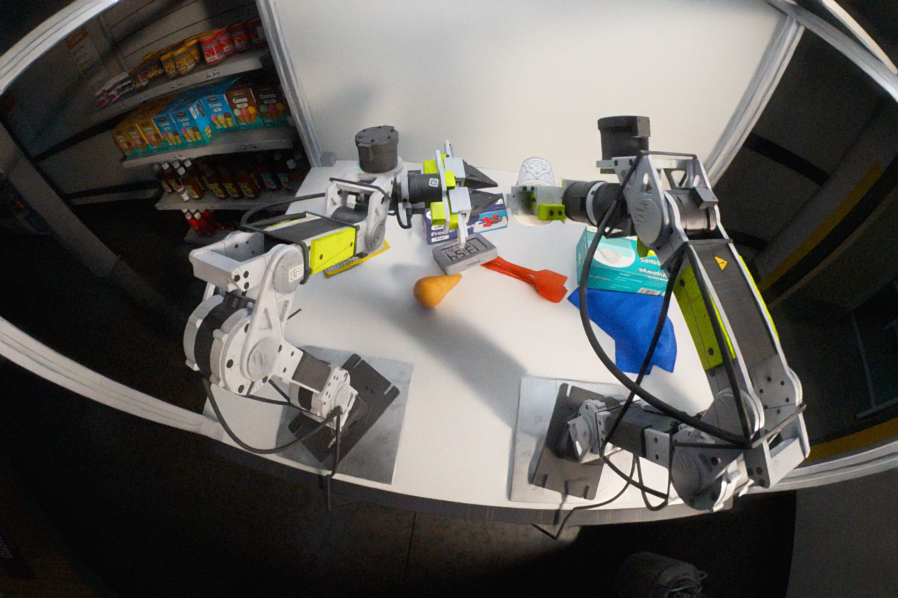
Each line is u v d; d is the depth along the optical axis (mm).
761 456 151
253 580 968
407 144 919
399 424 598
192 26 847
